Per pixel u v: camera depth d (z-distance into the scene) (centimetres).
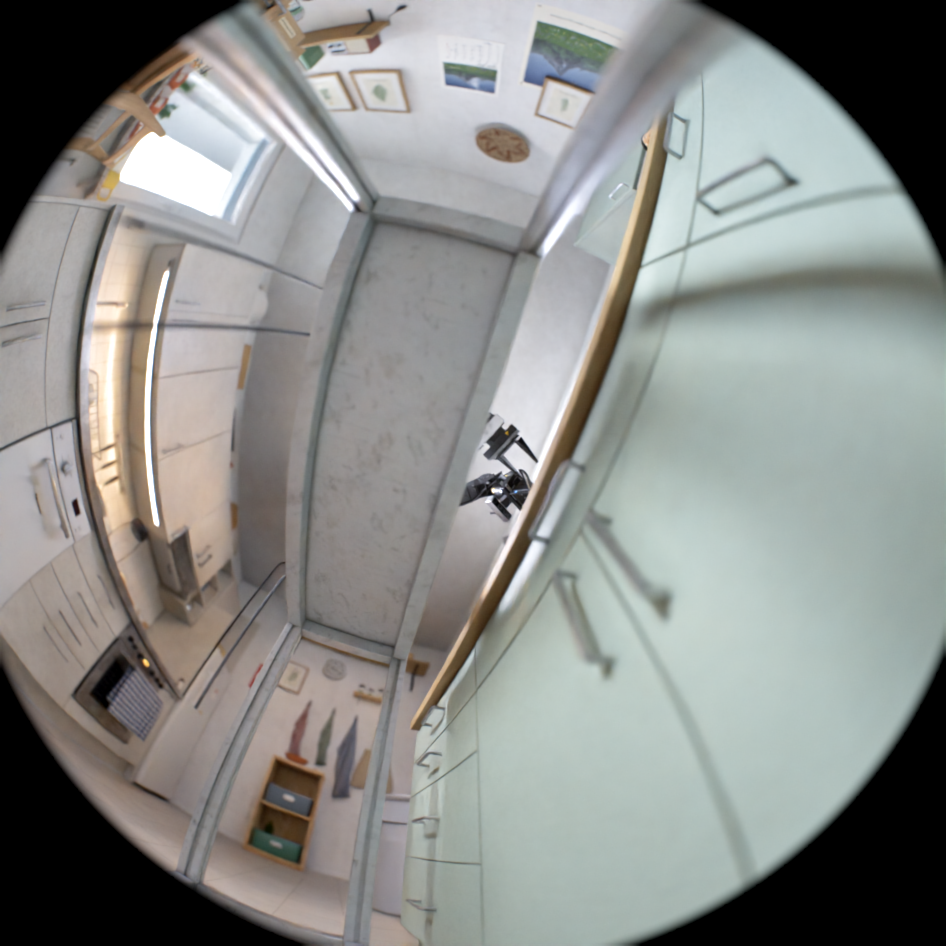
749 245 16.2
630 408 34.4
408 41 43.0
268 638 239.0
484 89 77.4
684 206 26.6
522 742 28.0
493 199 180.6
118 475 97.7
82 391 41.6
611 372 41.8
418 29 34.8
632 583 20.4
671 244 30.0
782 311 13.4
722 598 14.7
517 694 35.2
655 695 16.0
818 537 9.2
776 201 11.2
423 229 42.1
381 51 48.7
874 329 5.4
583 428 46.4
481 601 59.7
